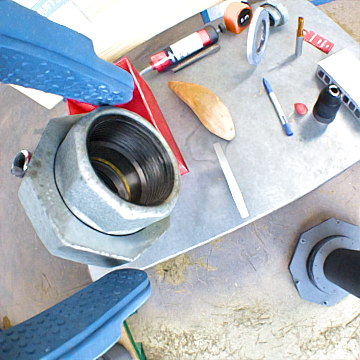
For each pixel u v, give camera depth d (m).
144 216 0.079
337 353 0.809
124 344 1.066
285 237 1.113
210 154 0.447
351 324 0.834
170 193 0.095
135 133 0.106
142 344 1.213
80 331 0.053
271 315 1.033
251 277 1.123
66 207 0.079
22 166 0.334
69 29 0.054
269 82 0.439
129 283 0.084
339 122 0.372
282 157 0.398
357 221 0.988
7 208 1.934
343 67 0.351
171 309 1.218
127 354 1.016
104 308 0.066
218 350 1.068
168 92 0.516
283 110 0.416
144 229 0.101
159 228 0.108
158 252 0.436
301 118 0.401
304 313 0.973
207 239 0.411
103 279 0.089
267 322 1.029
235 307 1.109
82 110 0.498
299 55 0.424
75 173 0.071
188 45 0.486
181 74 0.517
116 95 0.082
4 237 1.871
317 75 0.400
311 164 0.377
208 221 0.418
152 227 0.105
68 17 0.383
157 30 0.512
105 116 0.089
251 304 1.086
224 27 0.473
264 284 1.091
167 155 0.107
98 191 0.070
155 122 0.360
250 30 0.355
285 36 0.450
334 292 0.838
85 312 0.062
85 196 0.073
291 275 1.055
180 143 0.474
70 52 0.055
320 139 0.380
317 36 0.420
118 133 0.105
